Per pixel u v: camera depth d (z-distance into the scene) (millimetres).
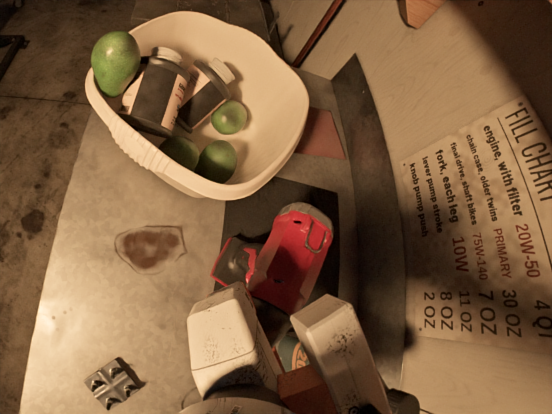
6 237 1303
